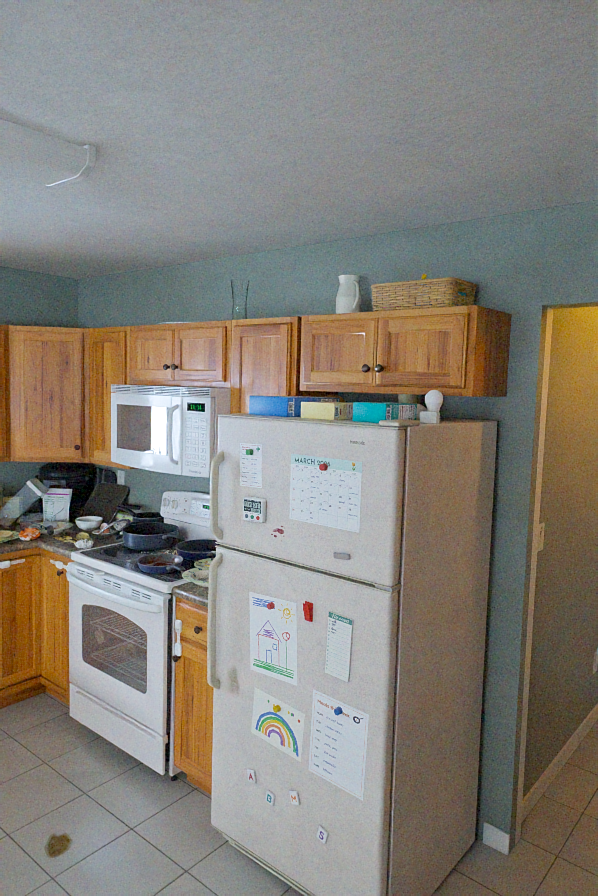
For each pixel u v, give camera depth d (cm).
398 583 192.0
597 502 323.3
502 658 246.7
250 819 229.9
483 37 119.0
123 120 161.1
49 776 289.9
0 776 289.3
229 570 229.7
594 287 218.2
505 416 240.4
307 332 257.3
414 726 204.6
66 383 360.5
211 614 229.8
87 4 112.3
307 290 297.4
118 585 291.8
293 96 144.9
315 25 116.4
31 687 359.7
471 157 179.7
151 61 131.2
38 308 399.6
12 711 344.8
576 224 220.8
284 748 217.1
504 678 246.6
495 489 244.5
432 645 209.9
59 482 388.1
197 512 340.6
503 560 244.1
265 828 225.2
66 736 322.1
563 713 306.7
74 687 322.0
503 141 167.8
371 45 122.6
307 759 210.8
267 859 225.4
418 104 147.2
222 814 239.4
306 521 205.2
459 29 116.6
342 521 196.0
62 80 140.9
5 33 122.7
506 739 247.6
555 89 138.6
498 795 251.1
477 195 214.5
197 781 284.7
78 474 394.7
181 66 132.8
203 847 248.4
